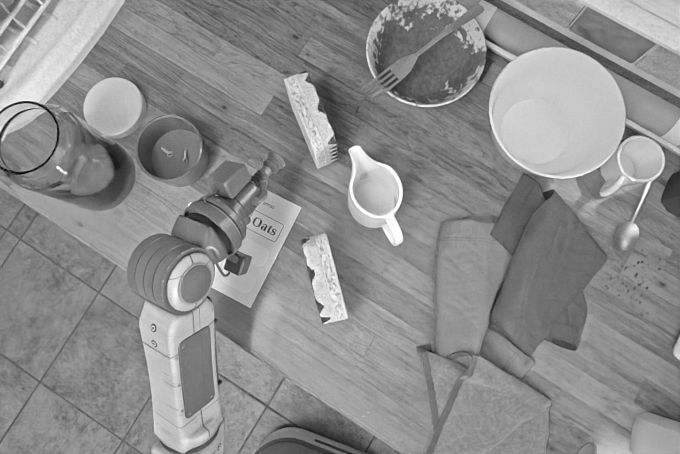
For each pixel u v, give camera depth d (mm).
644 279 633
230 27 698
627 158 649
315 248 544
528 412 589
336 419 1488
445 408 604
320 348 632
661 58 632
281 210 657
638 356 620
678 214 633
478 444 594
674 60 623
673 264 635
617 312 628
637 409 611
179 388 499
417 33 669
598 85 596
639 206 640
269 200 659
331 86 681
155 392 523
